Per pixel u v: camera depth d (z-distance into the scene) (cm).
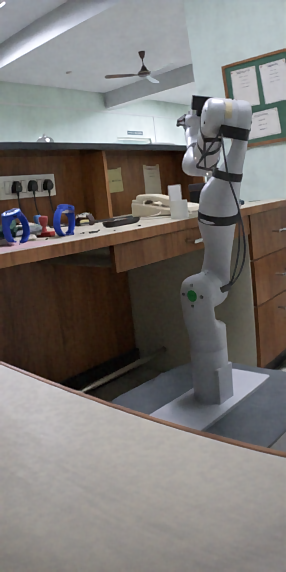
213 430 88.5
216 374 98.8
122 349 199.7
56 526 9.3
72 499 10.5
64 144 163.0
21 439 14.1
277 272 175.7
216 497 9.9
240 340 166.2
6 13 455.1
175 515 9.4
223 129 92.7
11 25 489.9
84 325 184.8
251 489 10.0
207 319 98.8
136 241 115.0
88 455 12.8
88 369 183.7
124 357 197.4
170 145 210.2
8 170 164.9
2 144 143.5
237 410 96.0
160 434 13.8
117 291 200.9
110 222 126.0
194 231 134.4
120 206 207.4
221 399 98.7
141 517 9.5
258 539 8.0
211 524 8.8
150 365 200.5
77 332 181.6
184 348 185.9
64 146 162.9
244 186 326.1
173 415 96.3
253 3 306.8
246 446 12.4
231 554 7.6
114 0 398.9
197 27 343.2
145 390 114.5
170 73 765.0
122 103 850.7
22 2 434.2
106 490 10.8
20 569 7.7
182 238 129.6
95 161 184.4
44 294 171.6
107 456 12.7
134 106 948.9
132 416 15.3
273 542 7.8
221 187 95.9
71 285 181.9
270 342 167.5
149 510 9.7
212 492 10.2
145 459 12.3
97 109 866.9
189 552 7.9
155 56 674.8
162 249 122.4
